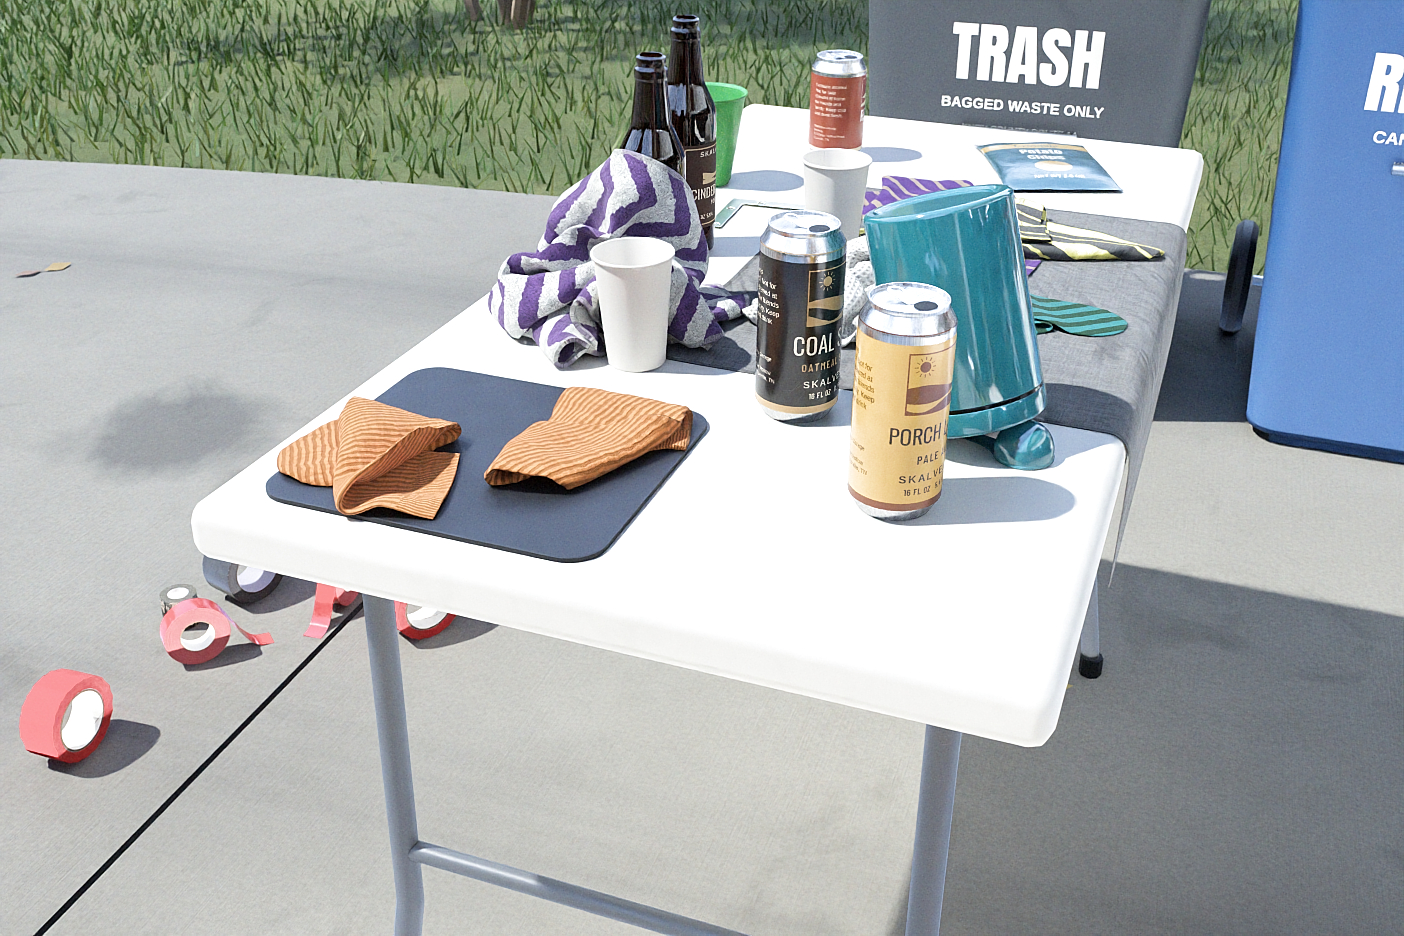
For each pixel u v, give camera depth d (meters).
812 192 1.465
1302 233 2.567
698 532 1.018
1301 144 2.504
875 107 2.686
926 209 1.083
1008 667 0.883
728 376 1.246
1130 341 1.319
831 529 1.024
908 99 2.645
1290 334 2.659
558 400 1.166
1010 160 1.768
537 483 1.070
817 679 0.910
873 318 0.975
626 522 1.023
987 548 1.004
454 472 1.074
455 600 0.988
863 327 0.983
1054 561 0.990
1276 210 2.599
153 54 6.032
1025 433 1.101
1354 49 2.397
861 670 0.897
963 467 1.107
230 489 1.064
